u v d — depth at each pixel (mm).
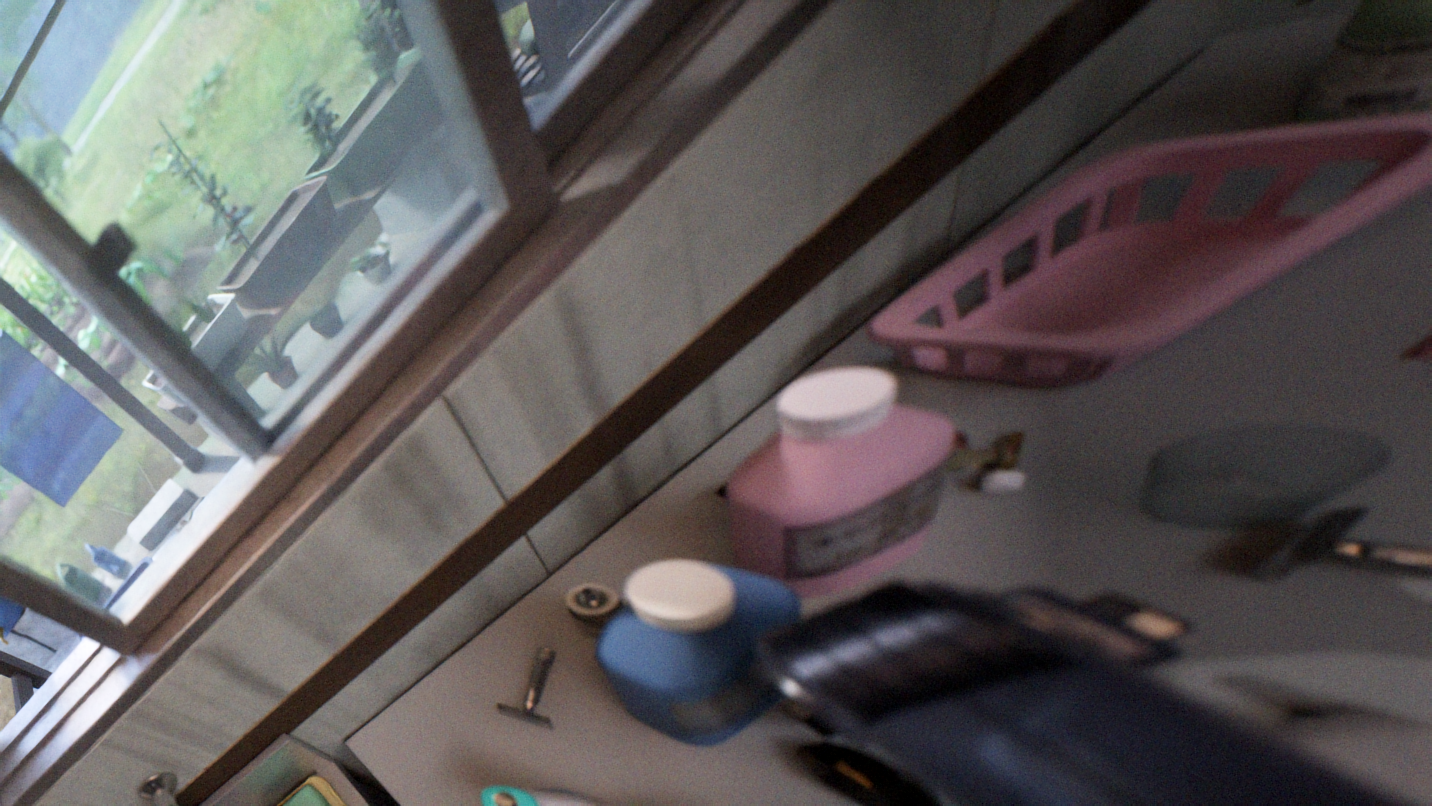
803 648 236
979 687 197
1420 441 263
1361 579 259
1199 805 147
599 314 375
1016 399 364
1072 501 329
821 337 447
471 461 425
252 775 593
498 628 553
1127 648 225
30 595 424
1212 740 153
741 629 306
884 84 331
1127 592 302
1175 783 151
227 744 573
